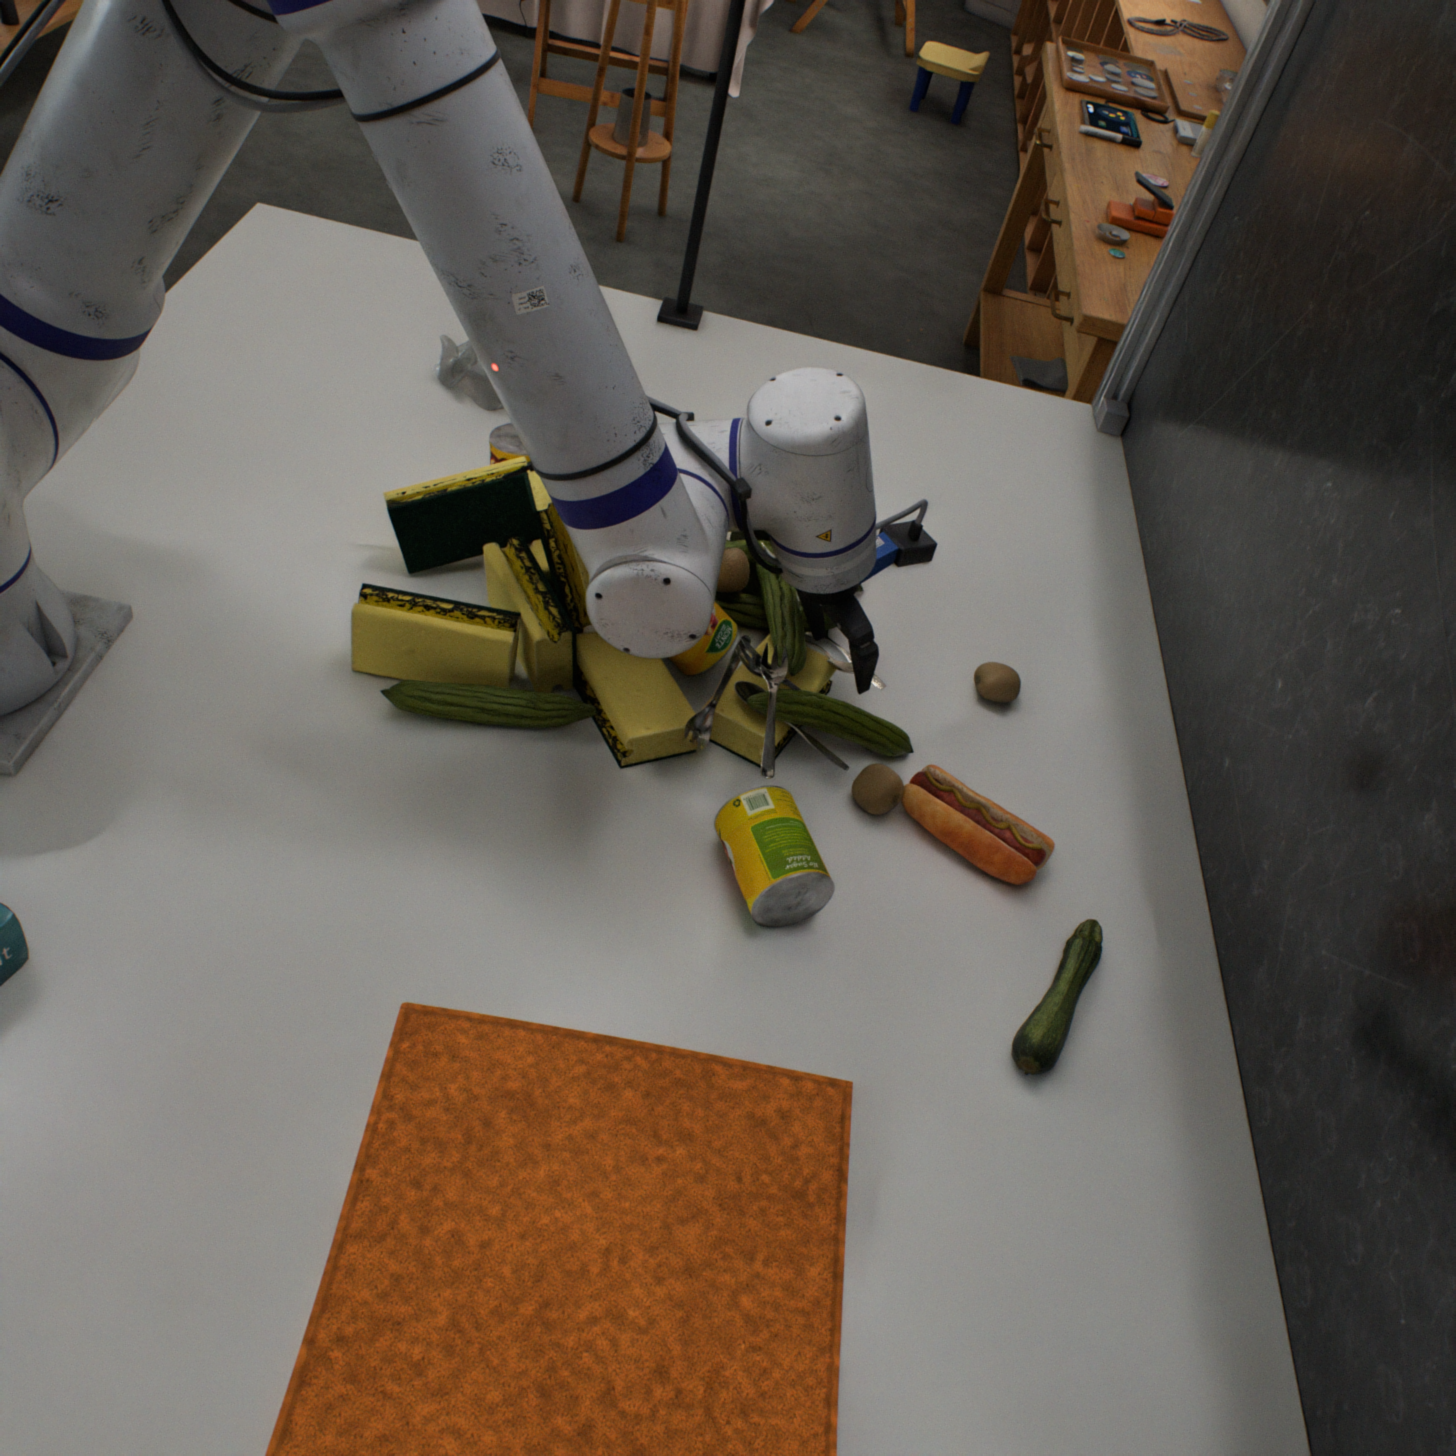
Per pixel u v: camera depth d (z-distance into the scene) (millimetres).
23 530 1086
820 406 1076
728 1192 956
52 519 1333
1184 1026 1157
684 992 1078
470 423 1607
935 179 4652
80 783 1106
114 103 923
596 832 1181
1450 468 1023
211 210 3440
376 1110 948
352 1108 949
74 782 1106
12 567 1075
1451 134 1145
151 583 1296
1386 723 1030
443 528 1356
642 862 1167
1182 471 1625
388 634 1227
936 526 1651
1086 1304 954
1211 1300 976
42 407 1075
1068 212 2458
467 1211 908
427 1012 1012
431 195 817
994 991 1142
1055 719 1425
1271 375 1417
